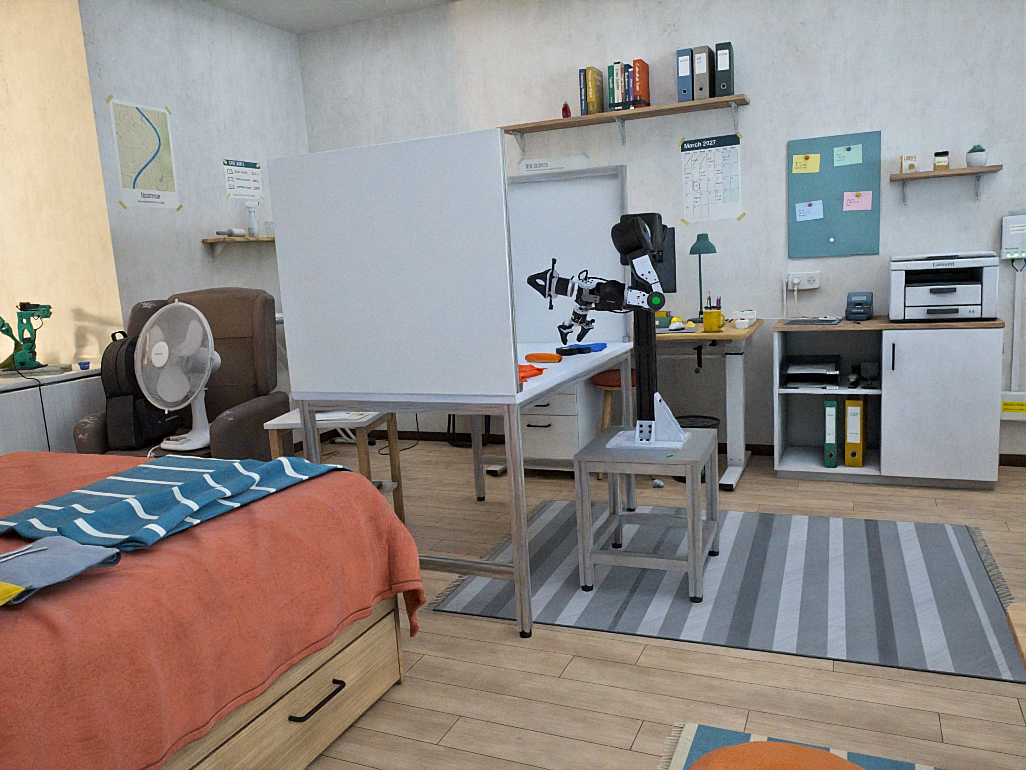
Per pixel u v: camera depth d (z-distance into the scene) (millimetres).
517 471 2311
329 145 5053
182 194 4183
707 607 2515
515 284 3565
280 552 1718
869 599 2501
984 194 3674
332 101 4989
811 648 2224
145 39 3960
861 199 3871
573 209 3398
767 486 3734
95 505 1856
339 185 2369
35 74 3808
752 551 2947
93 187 3781
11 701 1175
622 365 3381
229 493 1810
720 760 1564
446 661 2290
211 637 1517
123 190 3851
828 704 1963
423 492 3983
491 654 2314
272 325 3732
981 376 3386
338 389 2498
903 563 2757
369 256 2369
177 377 3183
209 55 4345
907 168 3663
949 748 1768
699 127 4130
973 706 1918
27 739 1180
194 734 1459
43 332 4100
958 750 1760
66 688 1257
